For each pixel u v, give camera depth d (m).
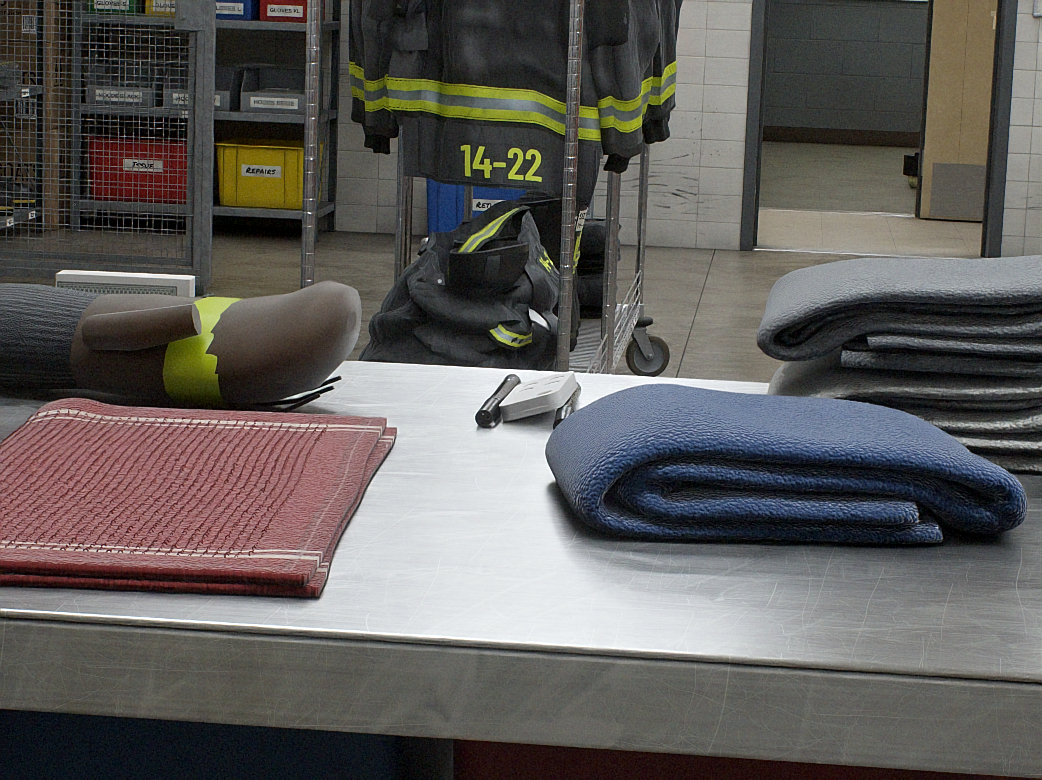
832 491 1.311
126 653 1.125
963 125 12.267
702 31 10.675
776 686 1.098
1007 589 1.232
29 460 1.396
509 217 5.533
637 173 10.795
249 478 1.370
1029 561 1.292
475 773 1.936
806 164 15.436
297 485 1.354
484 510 1.361
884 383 1.520
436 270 5.449
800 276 1.628
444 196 10.425
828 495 1.317
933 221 12.321
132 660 1.126
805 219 12.188
